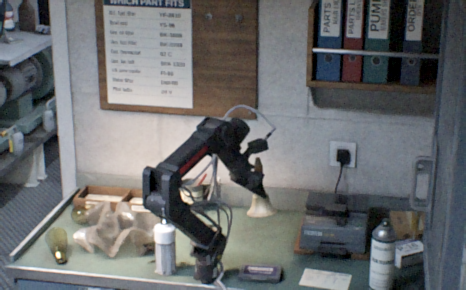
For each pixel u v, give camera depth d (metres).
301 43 2.477
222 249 2.180
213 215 2.596
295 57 2.494
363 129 2.532
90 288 2.249
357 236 2.316
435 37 2.399
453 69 1.503
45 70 5.450
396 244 2.111
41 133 5.310
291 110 2.553
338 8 2.188
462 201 1.283
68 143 2.722
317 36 2.340
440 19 2.380
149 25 2.525
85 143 2.719
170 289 2.199
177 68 2.555
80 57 2.621
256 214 2.217
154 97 2.601
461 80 1.240
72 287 2.260
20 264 2.276
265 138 2.209
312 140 2.573
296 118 2.559
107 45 2.572
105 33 2.560
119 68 2.590
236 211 2.627
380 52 2.193
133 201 2.677
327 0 2.186
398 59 2.440
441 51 1.771
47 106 5.300
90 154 2.730
